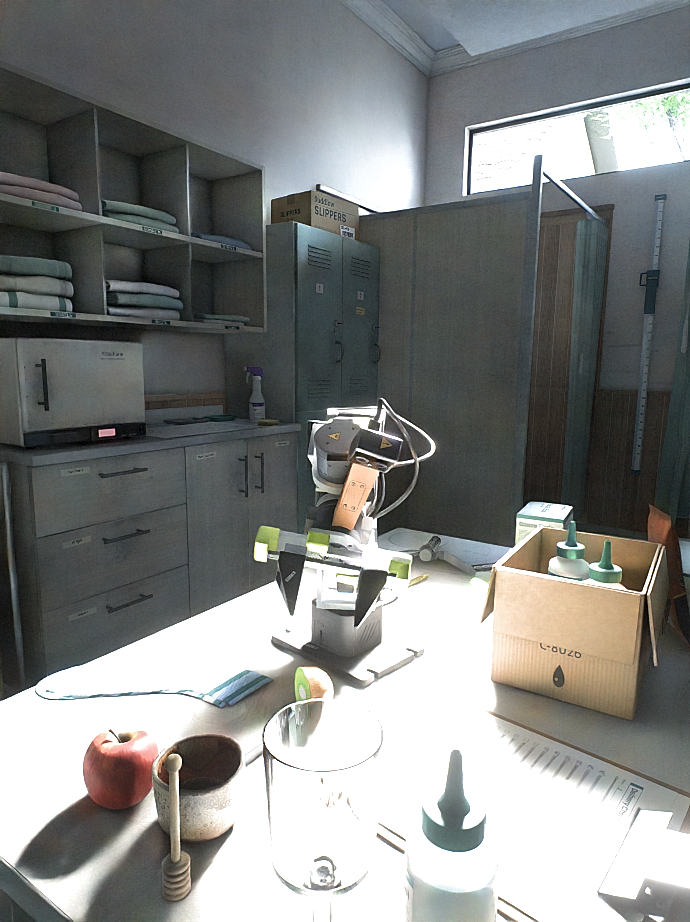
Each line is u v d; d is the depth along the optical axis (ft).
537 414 13.724
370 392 10.629
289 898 1.477
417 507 10.829
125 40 7.772
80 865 1.567
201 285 9.172
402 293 10.452
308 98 10.779
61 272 6.511
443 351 10.164
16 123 6.766
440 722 2.183
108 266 7.867
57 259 7.236
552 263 13.125
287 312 8.853
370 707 2.297
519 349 9.439
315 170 11.139
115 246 7.921
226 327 8.298
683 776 1.935
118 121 6.877
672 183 11.729
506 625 2.378
